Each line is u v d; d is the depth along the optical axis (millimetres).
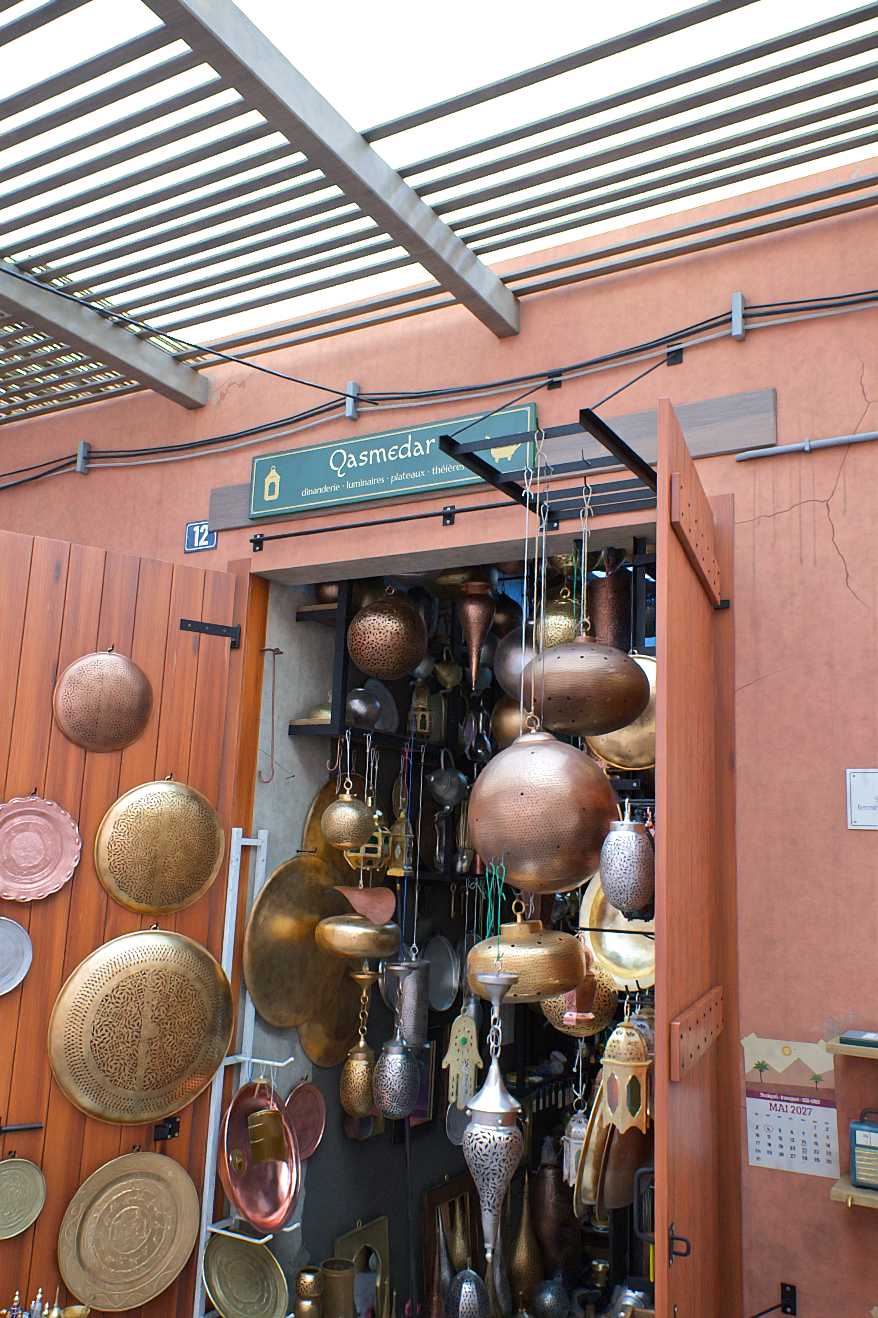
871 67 2302
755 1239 2499
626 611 3644
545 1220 4798
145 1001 3202
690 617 2350
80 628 3326
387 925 3599
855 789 2554
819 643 2658
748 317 2873
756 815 2661
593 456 3051
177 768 3438
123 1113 3172
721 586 2804
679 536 2192
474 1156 2046
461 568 4004
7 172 2782
